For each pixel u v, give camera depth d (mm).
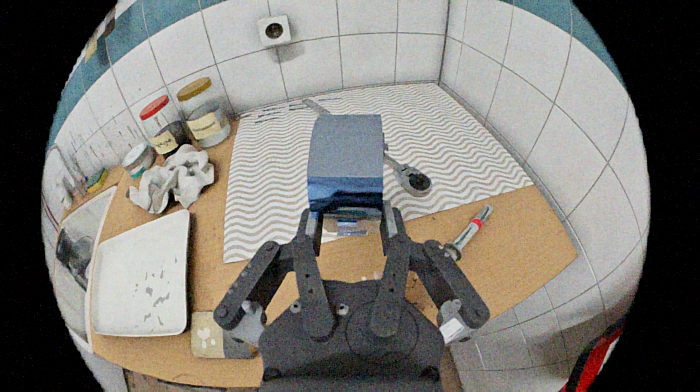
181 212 335
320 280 106
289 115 515
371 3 401
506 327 503
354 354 82
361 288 108
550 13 160
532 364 367
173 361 205
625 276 127
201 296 268
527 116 344
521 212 320
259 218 342
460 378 801
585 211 247
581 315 238
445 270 113
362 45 488
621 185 151
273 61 470
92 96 291
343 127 135
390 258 122
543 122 308
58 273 264
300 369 76
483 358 620
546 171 333
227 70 450
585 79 170
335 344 85
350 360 79
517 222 309
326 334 81
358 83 573
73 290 361
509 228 305
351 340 87
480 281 262
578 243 268
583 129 217
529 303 413
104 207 451
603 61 97
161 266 291
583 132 220
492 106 436
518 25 257
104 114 361
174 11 275
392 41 491
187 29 329
